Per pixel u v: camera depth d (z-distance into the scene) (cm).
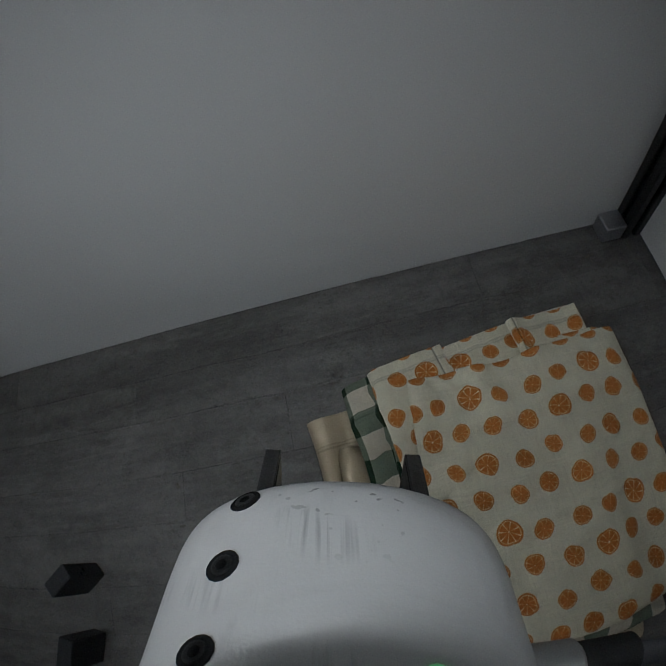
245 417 49.5
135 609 42.4
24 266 39.4
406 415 44.5
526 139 36.6
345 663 5.2
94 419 53.2
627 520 34.8
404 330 50.3
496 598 6.9
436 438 42.2
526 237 51.4
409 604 6.2
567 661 6.6
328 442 45.1
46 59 22.7
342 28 25.4
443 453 41.8
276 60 26.8
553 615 32.2
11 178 29.9
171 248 42.0
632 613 30.2
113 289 46.1
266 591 6.4
